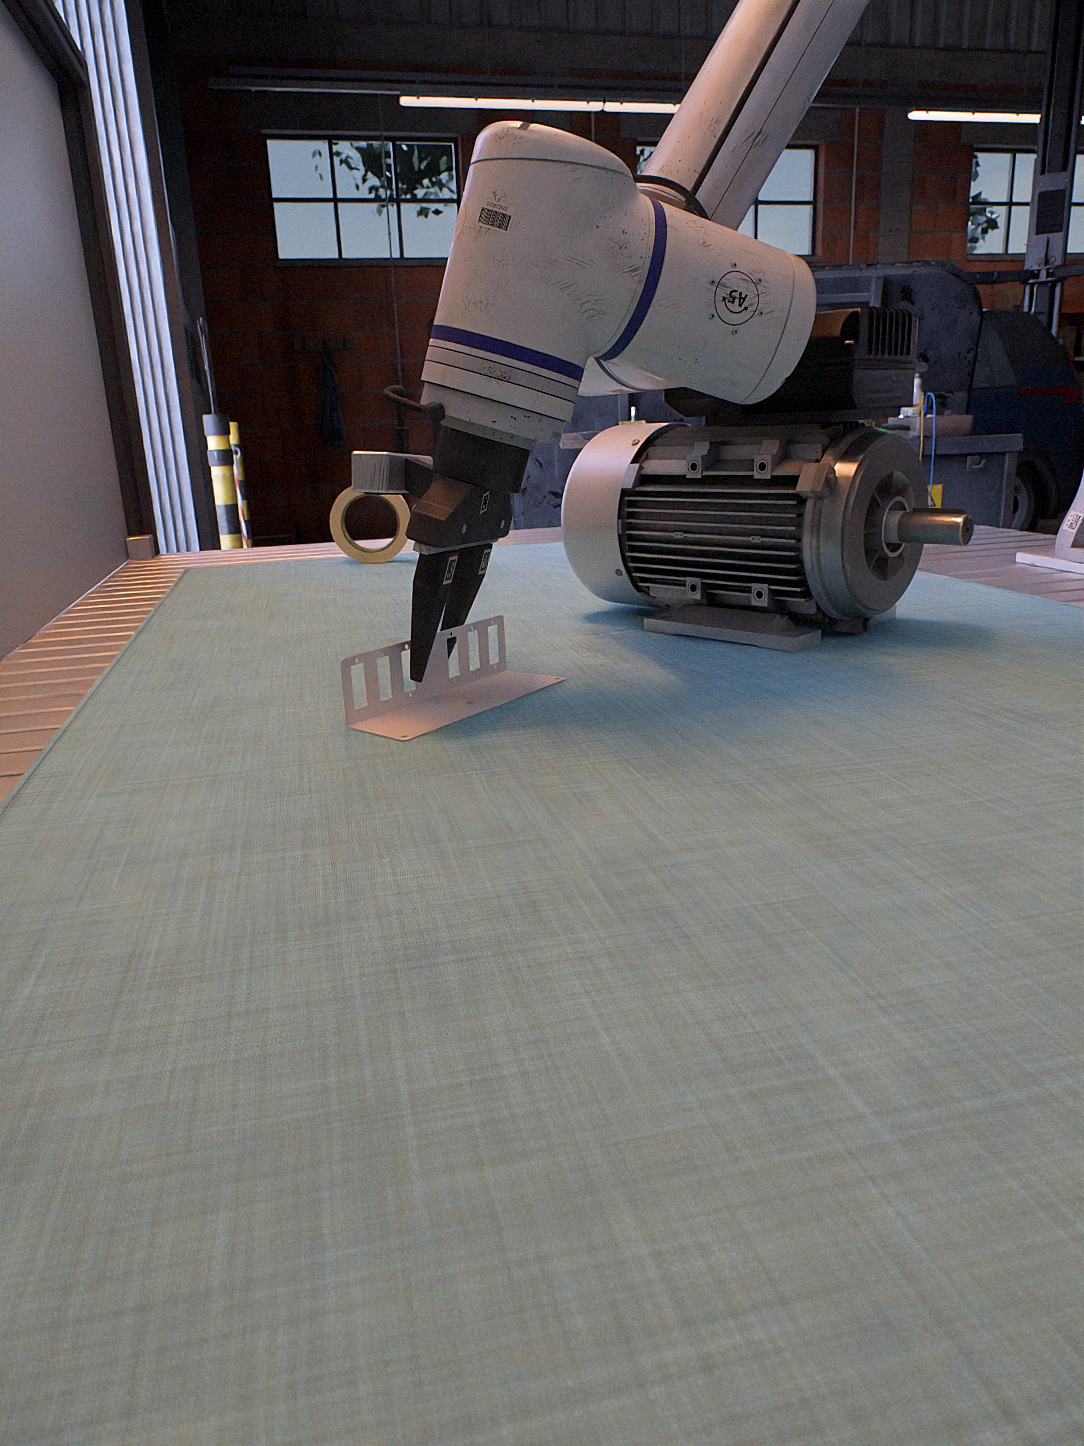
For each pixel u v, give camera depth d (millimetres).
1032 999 321
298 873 438
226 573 1399
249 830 488
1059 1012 314
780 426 820
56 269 1310
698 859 433
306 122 8070
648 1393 198
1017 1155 255
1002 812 468
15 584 974
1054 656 747
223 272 8214
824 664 754
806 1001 326
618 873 424
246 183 8085
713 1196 247
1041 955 347
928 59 9140
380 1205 249
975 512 2776
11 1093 298
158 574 1430
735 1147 263
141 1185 259
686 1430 190
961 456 2733
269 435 8633
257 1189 256
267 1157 267
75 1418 198
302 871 439
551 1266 228
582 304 609
